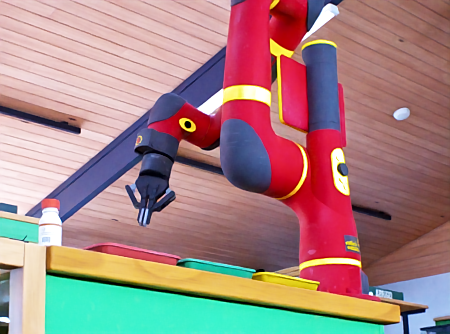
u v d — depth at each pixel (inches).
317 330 74.08
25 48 197.38
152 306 62.60
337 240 79.83
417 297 334.21
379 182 290.19
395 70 234.33
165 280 62.55
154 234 290.91
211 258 316.90
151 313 62.43
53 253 56.65
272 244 316.49
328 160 82.39
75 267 57.58
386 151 272.56
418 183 296.58
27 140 229.19
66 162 241.95
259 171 79.04
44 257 56.70
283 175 80.87
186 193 270.78
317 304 73.16
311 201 82.20
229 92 80.05
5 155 233.08
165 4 193.77
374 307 78.29
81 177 244.93
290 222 303.51
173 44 206.47
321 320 74.65
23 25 190.69
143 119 228.67
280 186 81.61
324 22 192.30
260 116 79.36
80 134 231.40
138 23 197.51
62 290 57.76
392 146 270.53
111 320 59.98
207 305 66.17
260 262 328.81
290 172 81.32
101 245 60.57
